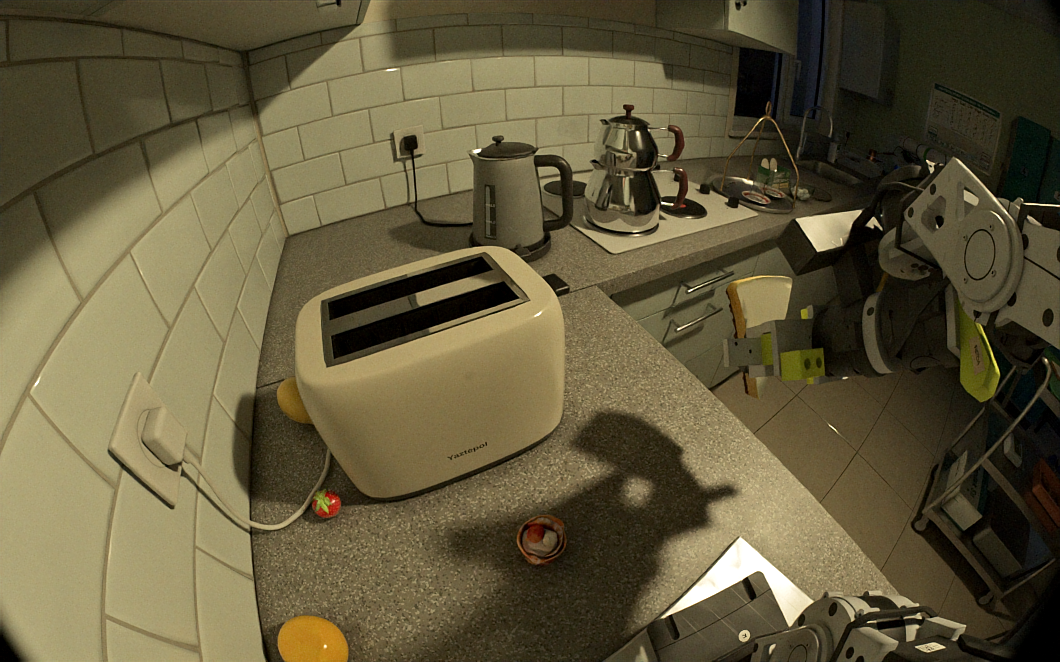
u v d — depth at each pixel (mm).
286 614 232
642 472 378
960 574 414
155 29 228
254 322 559
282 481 364
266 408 457
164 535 162
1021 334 52
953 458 763
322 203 954
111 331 183
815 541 261
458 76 926
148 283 255
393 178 1013
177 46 303
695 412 438
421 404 293
